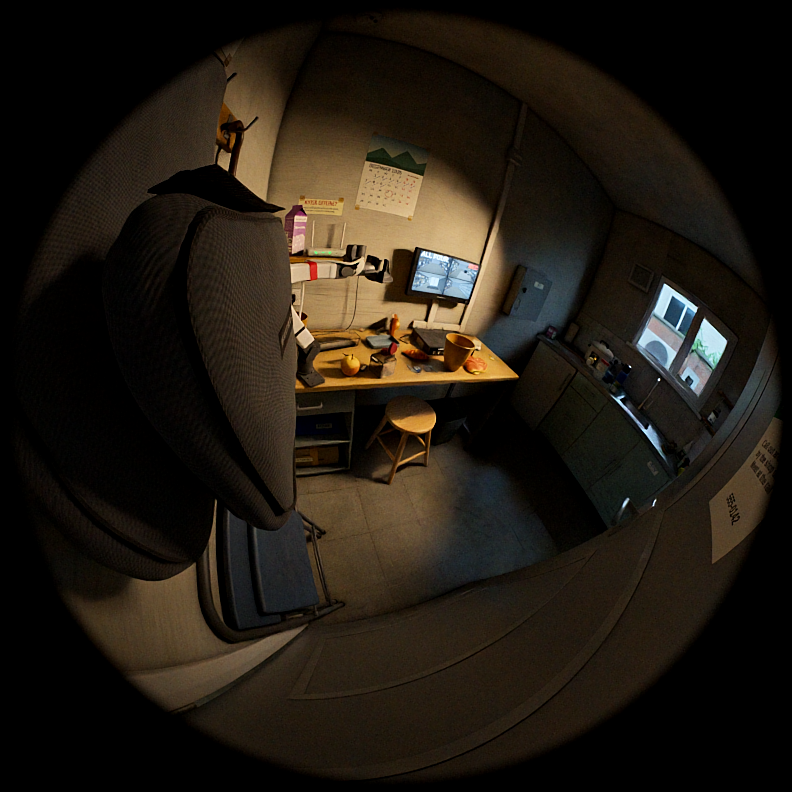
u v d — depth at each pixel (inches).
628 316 49.34
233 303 2.01
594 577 7.45
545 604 8.59
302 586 17.31
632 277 41.87
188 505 2.91
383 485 52.87
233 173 8.24
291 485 4.69
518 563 39.88
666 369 37.88
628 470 39.69
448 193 33.02
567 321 72.44
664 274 29.19
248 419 2.71
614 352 57.98
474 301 54.20
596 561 9.49
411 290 44.29
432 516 48.47
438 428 61.23
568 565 13.29
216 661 3.01
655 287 34.79
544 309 63.90
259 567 12.08
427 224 37.33
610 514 42.86
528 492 57.15
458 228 39.28
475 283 47.27
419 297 49.09
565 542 43.89
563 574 11.99
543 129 18.91
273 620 10.20
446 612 18.98
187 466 2.17
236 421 2.45
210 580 7.18
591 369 56.52
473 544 43.75
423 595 33.60
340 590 32.05
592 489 51.29
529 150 24.87
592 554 11.28
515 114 16.88
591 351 59.84
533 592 12.32
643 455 35.38
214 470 2.34
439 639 10.73
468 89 12.73
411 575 36.87
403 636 13.93
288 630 15.15
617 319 54.27
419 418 48.01
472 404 85.22
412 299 48.94
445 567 38.94
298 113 13.83
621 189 23.46
